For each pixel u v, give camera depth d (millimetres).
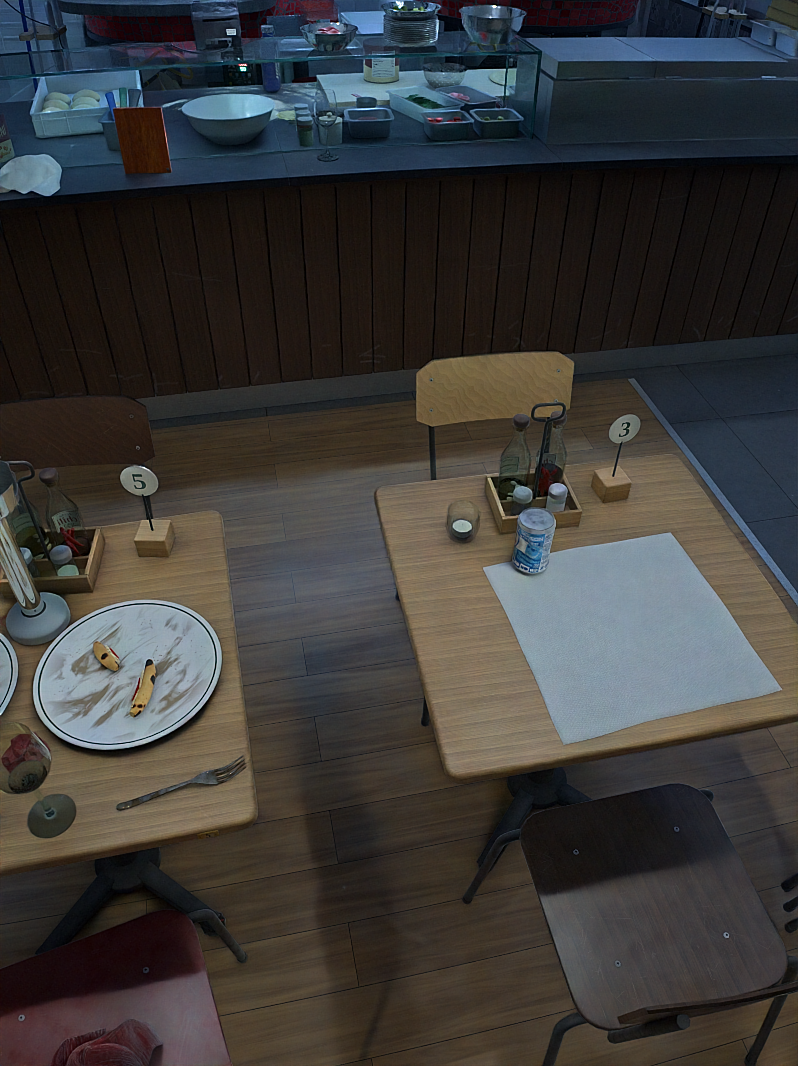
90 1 4045
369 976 1675
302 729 2122
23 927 1726
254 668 2265
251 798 1166
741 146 2909
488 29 2657
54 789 1167
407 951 1714
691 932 1322
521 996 1649
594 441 3076
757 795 1996
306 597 2465
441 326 3115
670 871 1401
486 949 1719
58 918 1744
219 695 1296
